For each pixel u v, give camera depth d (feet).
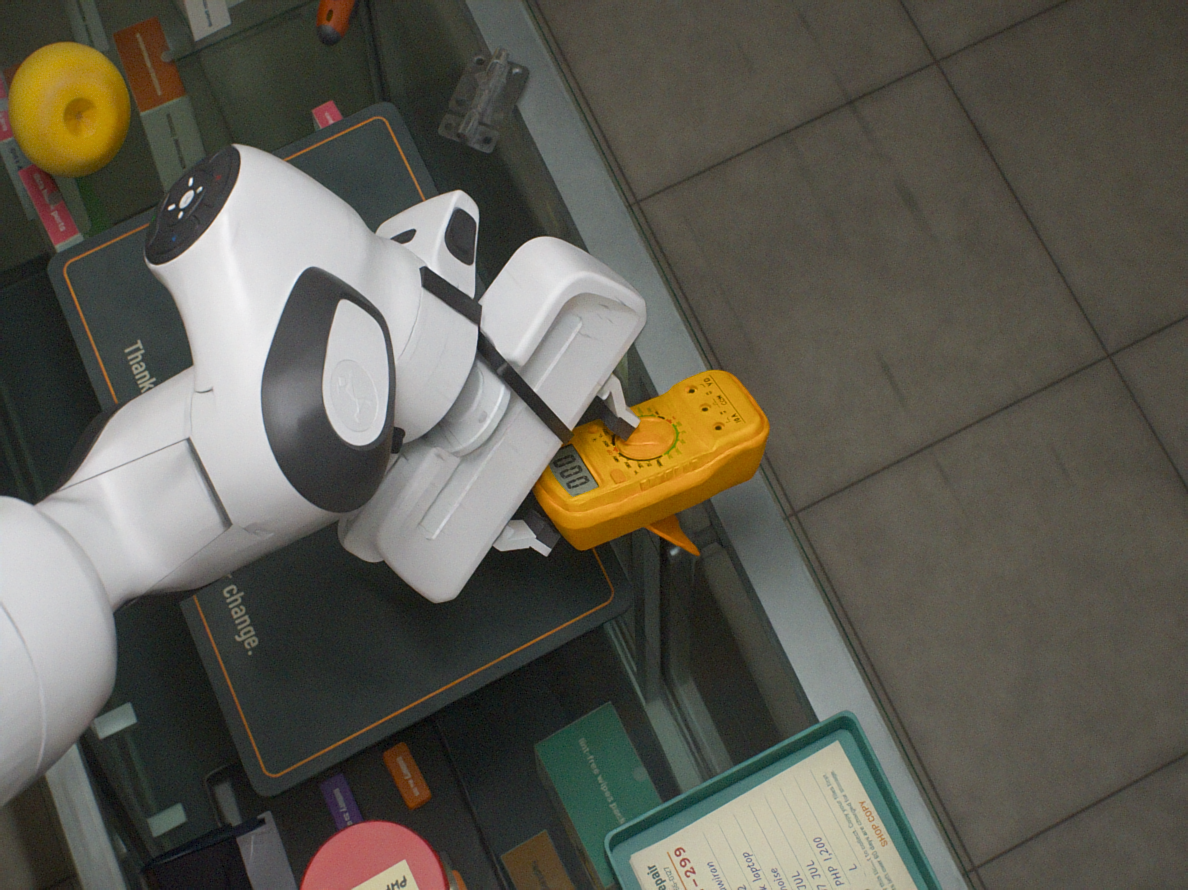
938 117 9.077
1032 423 8.522
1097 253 8.809
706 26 9.281
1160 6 9.265
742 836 4.745
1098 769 7.975
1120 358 8.623
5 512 3.247
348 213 4.019
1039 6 9.280
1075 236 8.842
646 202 8.952
